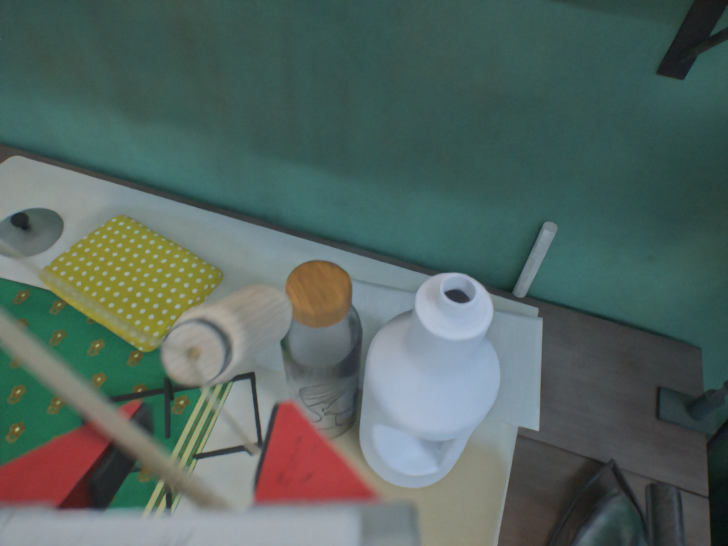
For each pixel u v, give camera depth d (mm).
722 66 469
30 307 684
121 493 557
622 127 542
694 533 587
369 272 744
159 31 639
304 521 79
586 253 686
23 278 711
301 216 817
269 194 802
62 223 759
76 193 807
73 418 601
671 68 478
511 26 501
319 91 629
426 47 545
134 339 637
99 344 658
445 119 602
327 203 775
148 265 705
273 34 591
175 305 668
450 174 660
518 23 497
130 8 627
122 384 628
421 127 621
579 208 636
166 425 553
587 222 648
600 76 510
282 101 659
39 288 702
